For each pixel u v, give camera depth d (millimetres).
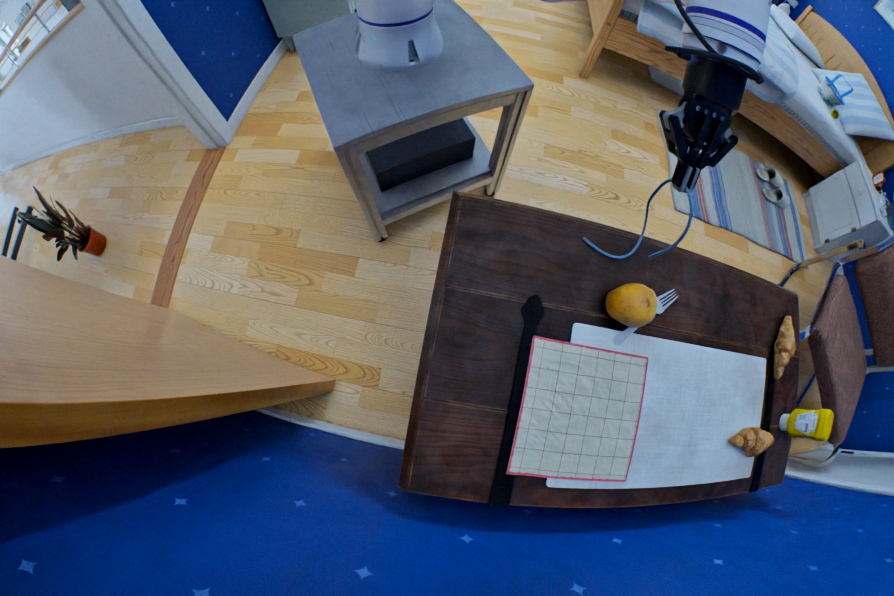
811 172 1337
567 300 524
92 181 1053
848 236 917
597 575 323
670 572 303
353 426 943
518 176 1122
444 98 575
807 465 684
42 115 659
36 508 89
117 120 985
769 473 477
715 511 503
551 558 376
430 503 539
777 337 537
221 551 235
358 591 253
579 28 1344
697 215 1137
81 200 1029
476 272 525
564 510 569
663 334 523
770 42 637
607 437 481
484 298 518
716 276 551
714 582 248
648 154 1187
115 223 1016
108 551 129
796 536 283
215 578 189
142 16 400
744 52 178
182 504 282
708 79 226
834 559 155
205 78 821
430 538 407
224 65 886
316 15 987
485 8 1331
